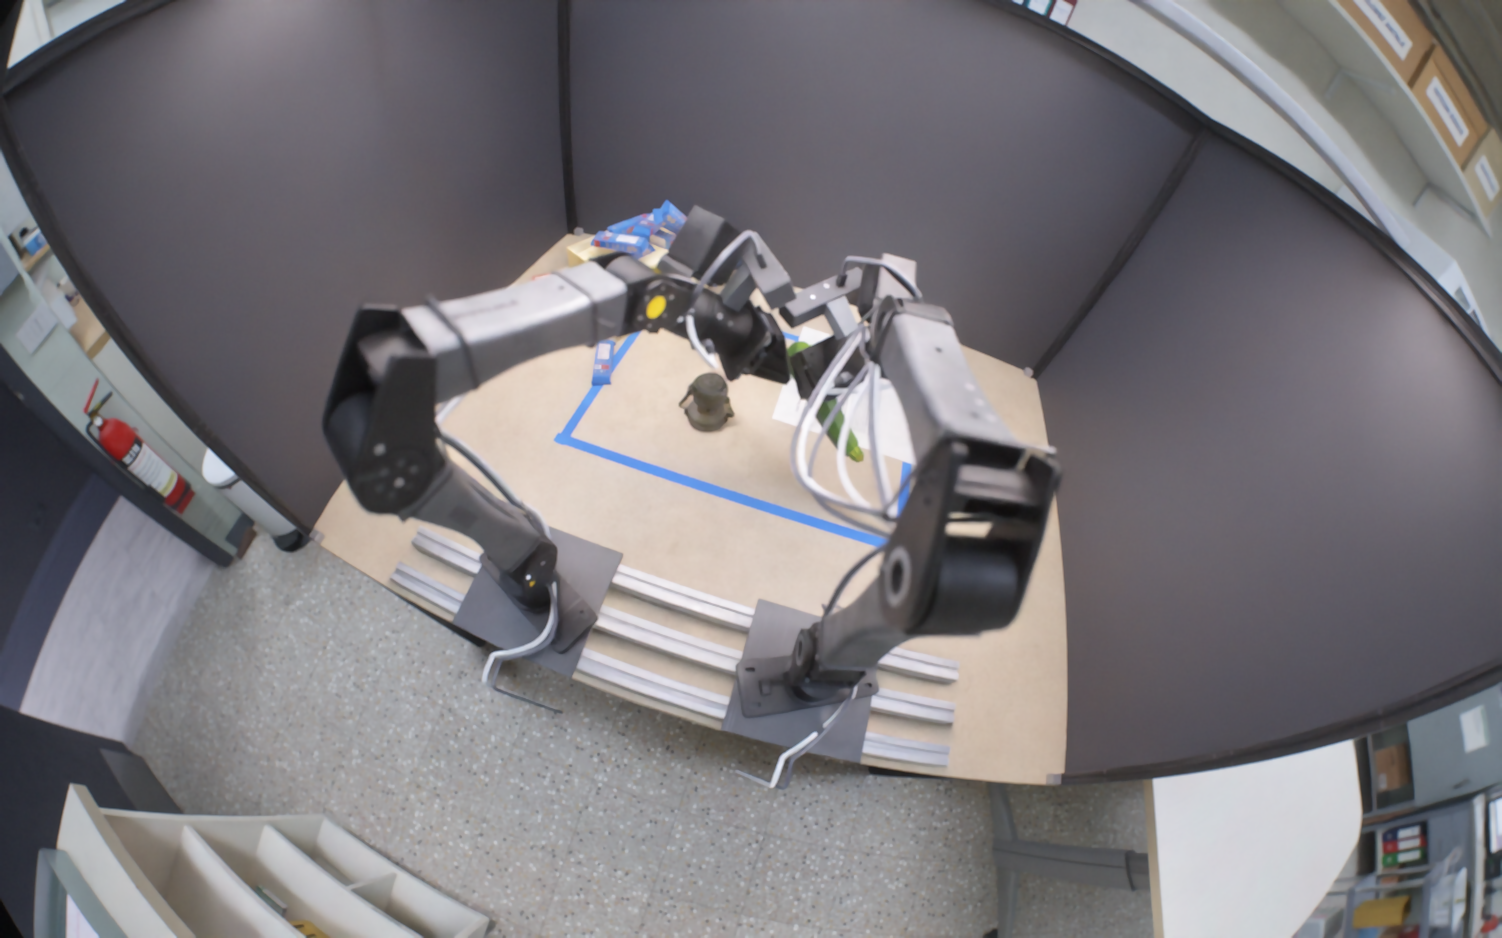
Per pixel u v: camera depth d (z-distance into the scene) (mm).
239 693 828
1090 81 579
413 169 548
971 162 785
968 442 287
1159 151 622
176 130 163
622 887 911
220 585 974
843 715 572
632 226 908
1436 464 176
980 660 684
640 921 863
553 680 1197
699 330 478
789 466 827
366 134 428
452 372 258
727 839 1044
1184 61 875
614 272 375
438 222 661
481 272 841
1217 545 467
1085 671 648
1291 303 389
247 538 1085
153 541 910
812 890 990
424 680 1088
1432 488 178
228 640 897
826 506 385
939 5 562
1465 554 131
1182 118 553
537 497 698
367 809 821
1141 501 649
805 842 1071
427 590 547
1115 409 779
